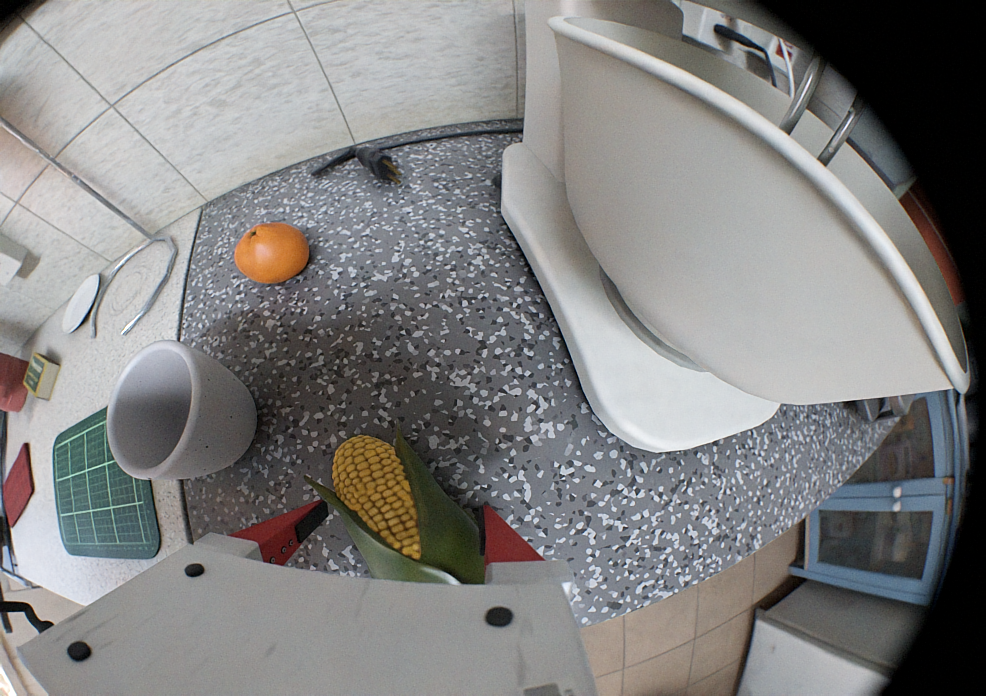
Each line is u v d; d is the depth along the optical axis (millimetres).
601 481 167
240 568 79
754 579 629
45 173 148
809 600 351
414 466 151
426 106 235
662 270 72
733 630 588
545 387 186
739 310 53
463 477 185
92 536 237
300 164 292
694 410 134
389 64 174
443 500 145
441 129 265
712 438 129
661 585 140
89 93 91
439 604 64
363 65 172
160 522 222
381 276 227
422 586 72
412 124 261
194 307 265
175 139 203
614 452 169
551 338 192
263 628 55
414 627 56
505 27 119
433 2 93
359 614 61
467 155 245
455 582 117
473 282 211
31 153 110
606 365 151
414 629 56
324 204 261
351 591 71
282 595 68
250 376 231
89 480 252
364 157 236
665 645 677
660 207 55
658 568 144
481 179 234
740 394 127
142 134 177
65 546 247
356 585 73
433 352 206
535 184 186
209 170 265
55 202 195
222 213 297
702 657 598
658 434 137
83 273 334
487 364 197
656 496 156
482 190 230
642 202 60
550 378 187
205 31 85
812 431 123
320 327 227
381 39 140
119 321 296
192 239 299
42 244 239
